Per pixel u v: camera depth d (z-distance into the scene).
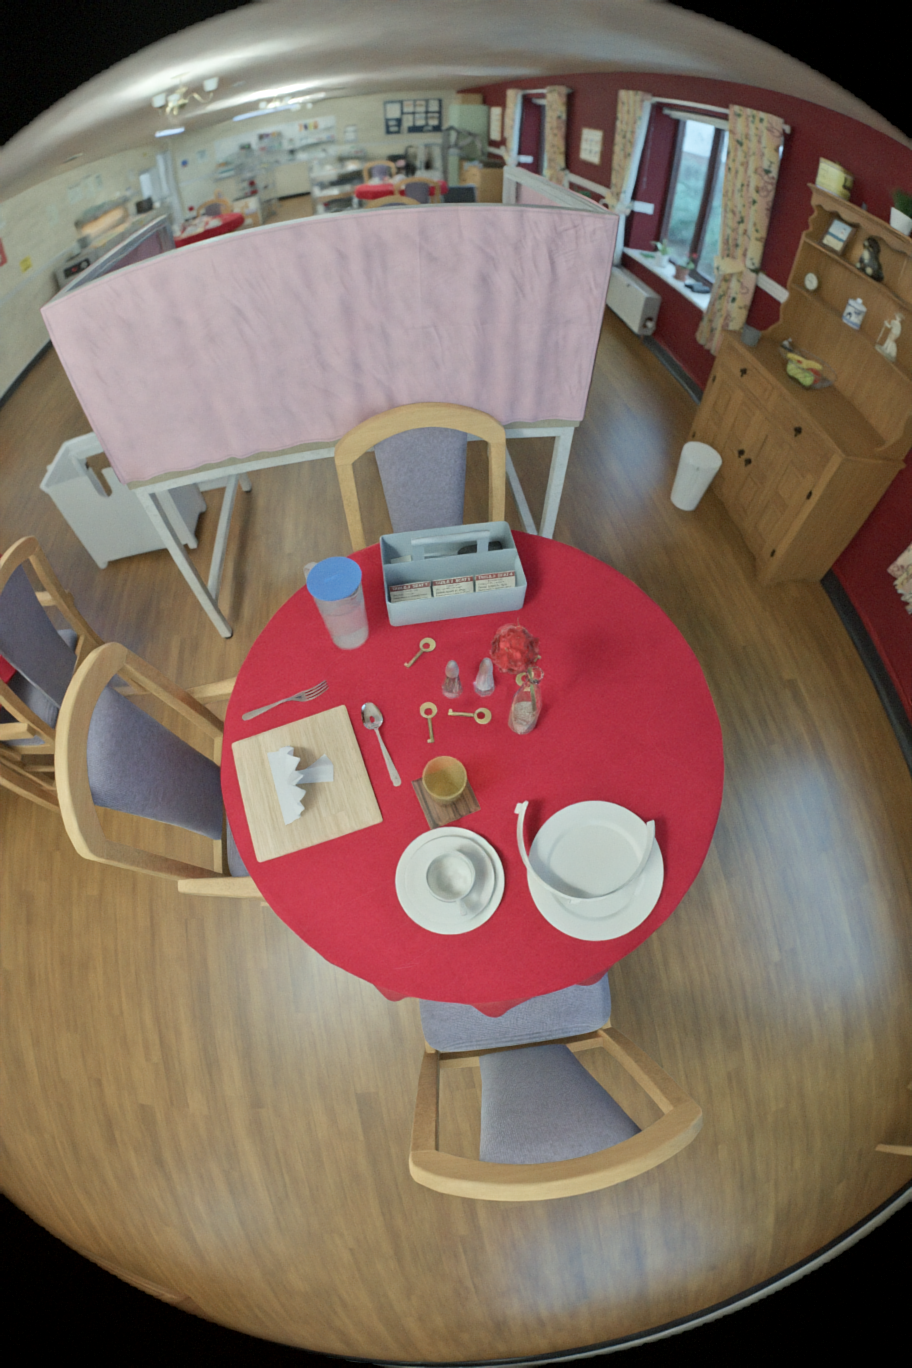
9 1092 0.966
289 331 0.991
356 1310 0.693
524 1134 0.563
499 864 0.868
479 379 1.195
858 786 1.692
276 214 6.447
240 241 0.770
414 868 0.859
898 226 0.873
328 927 0.821
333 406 1.203
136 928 1.429
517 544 1.251
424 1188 1.050
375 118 6.350
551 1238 0.929
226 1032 1.287
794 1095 1.123
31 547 1.103
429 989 0.773
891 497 1.651
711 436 2.309
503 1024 0.958
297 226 0.775
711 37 0.477
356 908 0.840
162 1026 1.268
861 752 1.765
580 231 0.863
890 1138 0.880
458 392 1.228
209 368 1.016
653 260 2.976
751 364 1.841
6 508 2.541
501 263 0.929
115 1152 0.965
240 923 1.473
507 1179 0.465
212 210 4.002
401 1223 0.970
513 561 1.154
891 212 0.855
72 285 0.774
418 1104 0.697
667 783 0.956
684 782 0.956
